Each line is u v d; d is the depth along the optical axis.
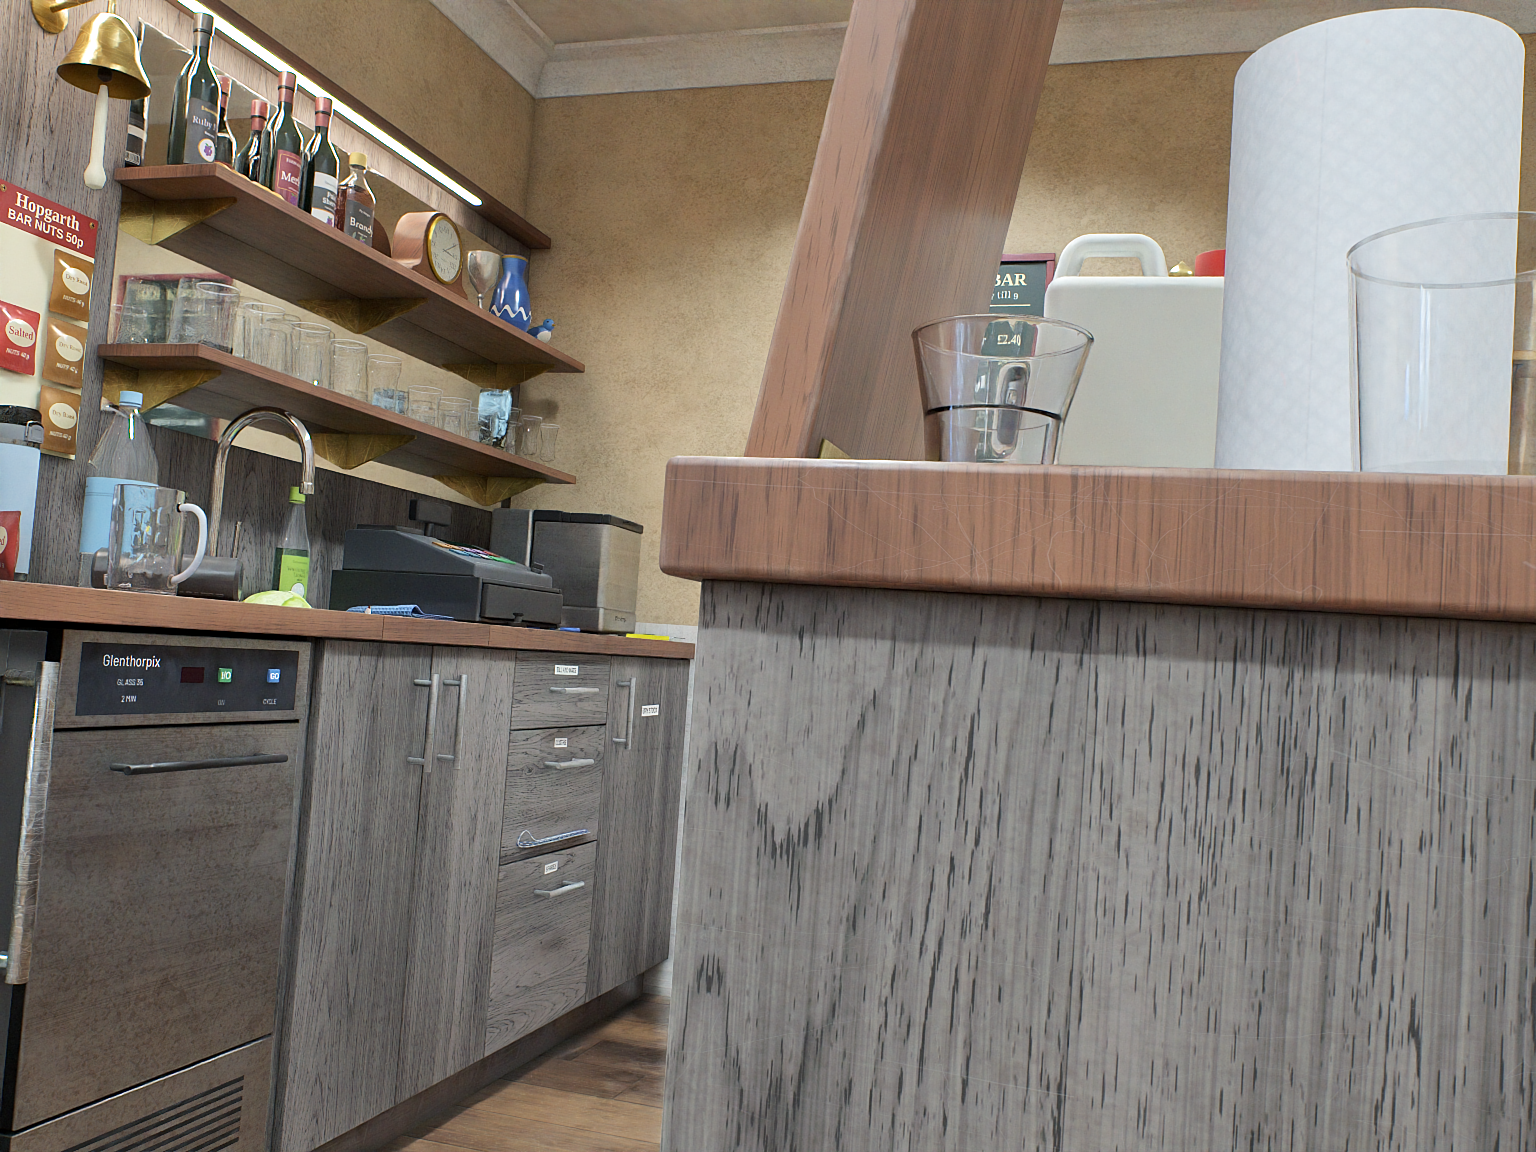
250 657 1.813
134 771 1.570
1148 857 0.397
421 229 2.914
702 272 3.542
